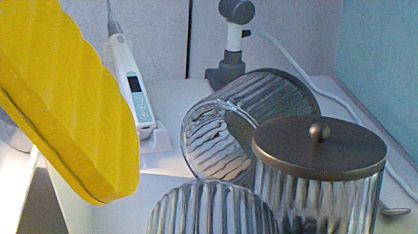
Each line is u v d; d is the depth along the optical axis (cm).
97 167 43.7
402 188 75.8
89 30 199.9
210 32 177.8
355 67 94.5
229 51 97.7
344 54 97.8
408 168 79.2
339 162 60.5
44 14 44.3
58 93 42.4
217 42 170.9
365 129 65.3
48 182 79.8
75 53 46.1
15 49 39.7
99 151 44.5
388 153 82.1
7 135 86.0
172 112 93.4
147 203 75.4
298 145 63.3
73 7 197.7
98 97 46.9
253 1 141.2
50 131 41.7
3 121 84.8
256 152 63.8
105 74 49.4
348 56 96.6
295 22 118.2
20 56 39.9
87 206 72.5
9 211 75.2
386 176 78.0
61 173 43.5
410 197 74.3
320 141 63.4
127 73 88.1
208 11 179.4
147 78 204.5
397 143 85.3
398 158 81.1
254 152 64.2
